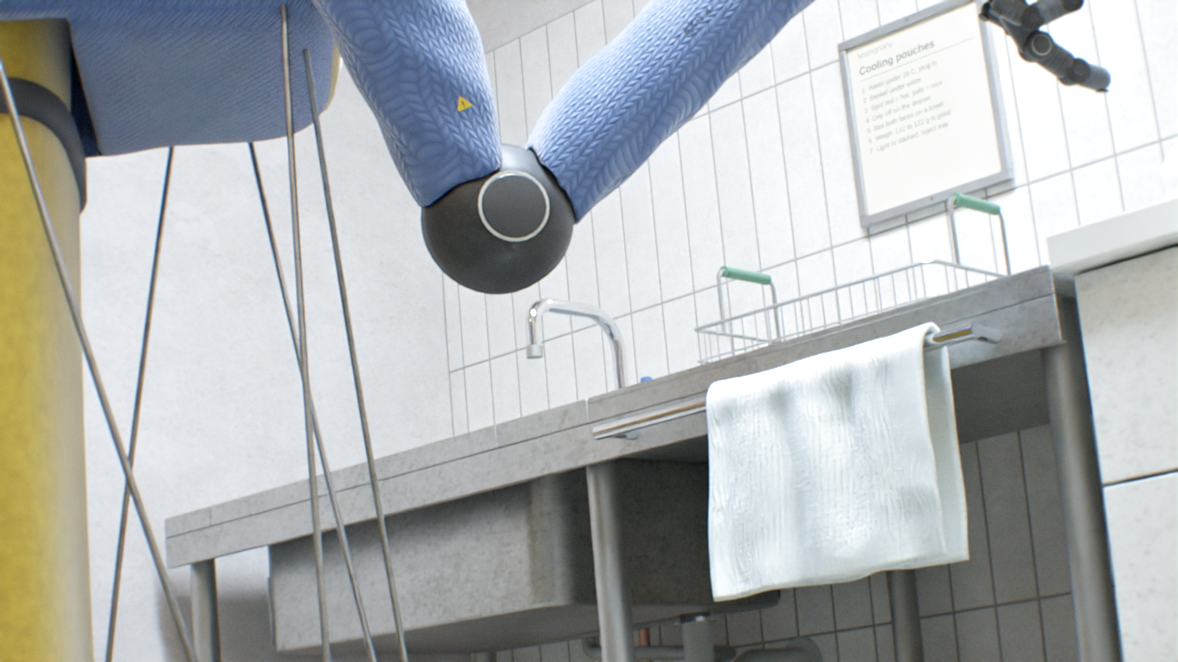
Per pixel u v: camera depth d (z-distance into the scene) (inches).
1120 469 66.00
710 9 61.49
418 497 93.84
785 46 112.65
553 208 58.85
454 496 91.88
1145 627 64.57
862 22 108.55
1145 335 65.81
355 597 68.28
